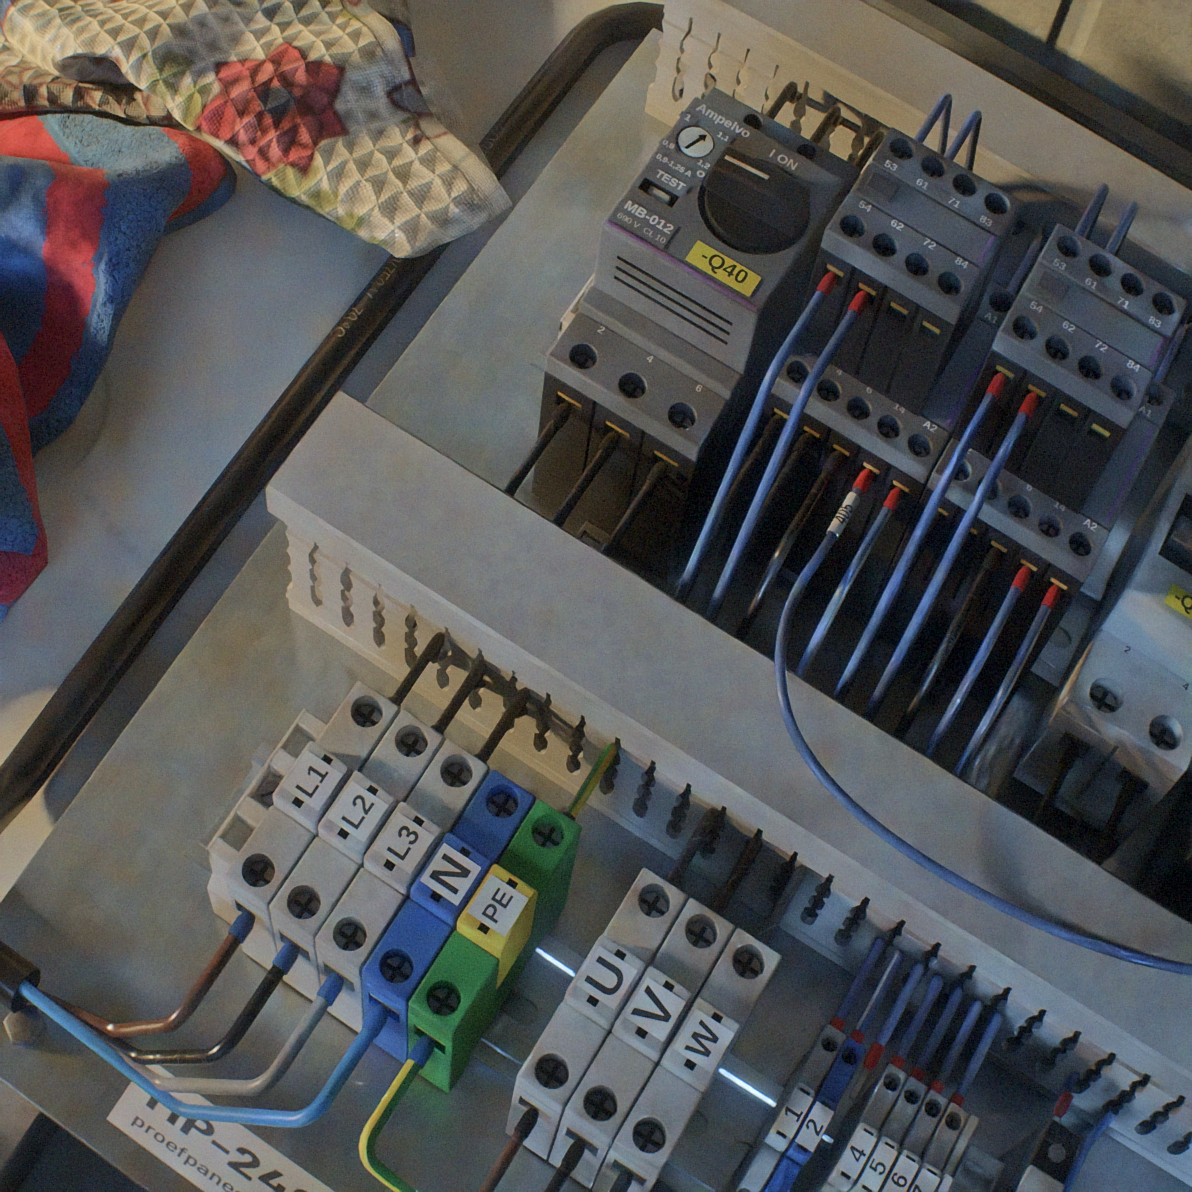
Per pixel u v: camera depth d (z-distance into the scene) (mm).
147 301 595
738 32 558
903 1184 416
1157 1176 474
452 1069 451
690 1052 418
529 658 459
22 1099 465
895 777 451
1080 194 533
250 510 566
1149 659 480
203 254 604
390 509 472
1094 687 482
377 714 457
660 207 475
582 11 660
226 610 525
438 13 655
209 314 595
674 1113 417
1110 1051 445
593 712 460
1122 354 432
